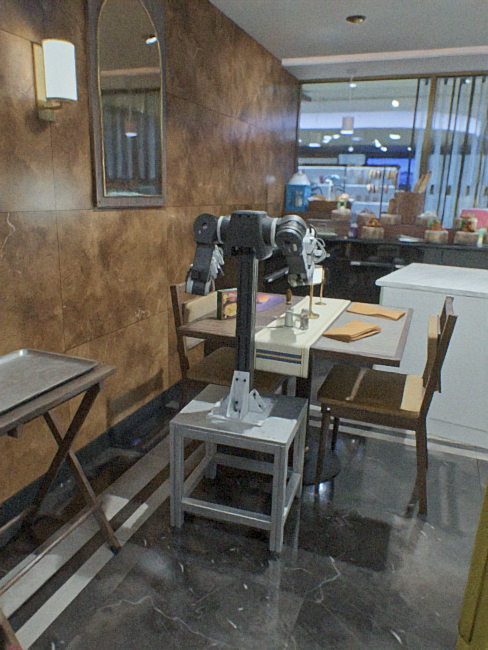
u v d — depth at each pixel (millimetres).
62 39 1768
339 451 2606
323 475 2347
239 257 1783
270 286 3441
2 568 1740
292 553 1857
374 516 2087
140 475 2330
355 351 1827
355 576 1755
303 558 1834
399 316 2319
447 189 4847
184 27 2773
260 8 3096
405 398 2106
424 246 4023
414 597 1671
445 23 3258
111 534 1814
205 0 2957
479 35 3475
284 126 4637
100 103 2153
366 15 3159
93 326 2343
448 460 2551
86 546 1860
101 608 1588
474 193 4713
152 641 1478
